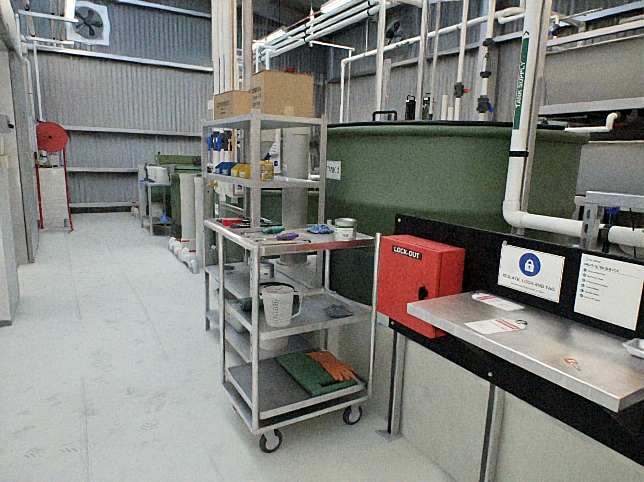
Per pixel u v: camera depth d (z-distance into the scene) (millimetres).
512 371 1366
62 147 6224
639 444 1068
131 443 1849
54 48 6865
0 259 2923
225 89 3066
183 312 3374
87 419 2003
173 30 8582
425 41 3520
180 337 2919
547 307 1250
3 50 4162
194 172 6536
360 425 2026
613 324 1101
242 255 3889
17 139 4540
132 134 8523
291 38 6065
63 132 6198
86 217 7849
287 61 9878
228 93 2558
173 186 5690
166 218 6428
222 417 2052
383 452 1845
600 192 1498
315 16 9744
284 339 2476
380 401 2094
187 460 1759
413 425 1898
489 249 1409
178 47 8682
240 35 9227
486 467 1503
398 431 1968
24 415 2017
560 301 1216
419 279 1509
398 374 1903
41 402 2124
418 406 1861
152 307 3459
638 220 4845
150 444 1847
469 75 6702
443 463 1755
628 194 1438
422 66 3524
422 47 3500
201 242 4660
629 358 963
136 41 8293
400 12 7885
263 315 1897
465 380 1626
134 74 8358
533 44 1780
